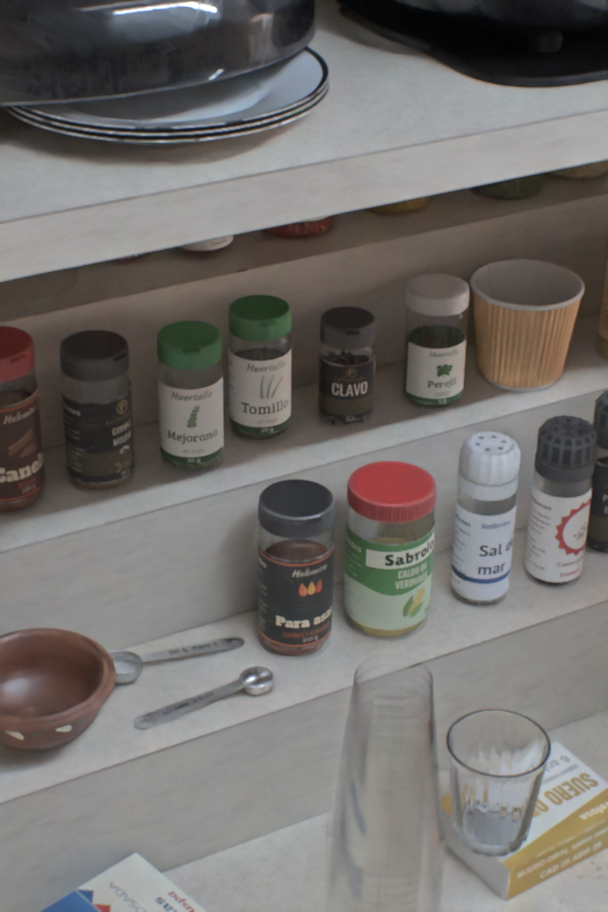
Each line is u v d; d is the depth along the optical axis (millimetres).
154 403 1304
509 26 1089
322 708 1212
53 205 902
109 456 1205
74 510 1204
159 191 920
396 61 1118
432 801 1279
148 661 1221
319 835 1246
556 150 1038
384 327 1378
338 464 1267
